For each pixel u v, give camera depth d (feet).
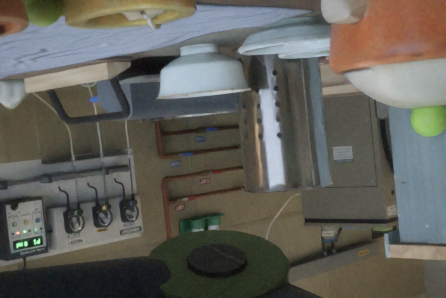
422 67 0.984
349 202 14.953
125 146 15.137
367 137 14.542
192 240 0.279
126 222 14.674
